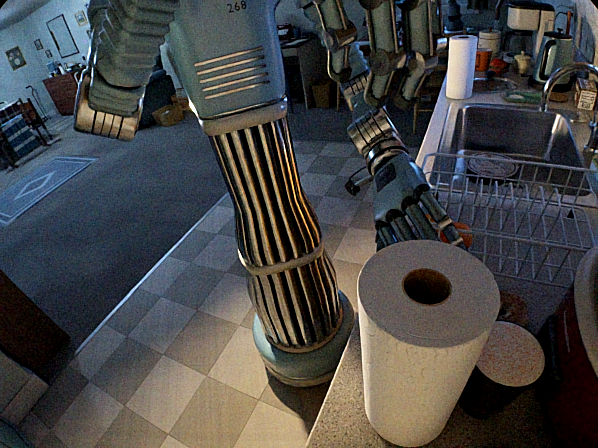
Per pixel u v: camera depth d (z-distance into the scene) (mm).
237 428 1327
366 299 281
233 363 1564
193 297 1937
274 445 1253
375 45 170
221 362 1579
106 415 1447
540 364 329
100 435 1374
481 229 672
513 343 353
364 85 714
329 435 451
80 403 1512
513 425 409
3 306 1475
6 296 1485
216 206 2648
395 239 398
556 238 640
